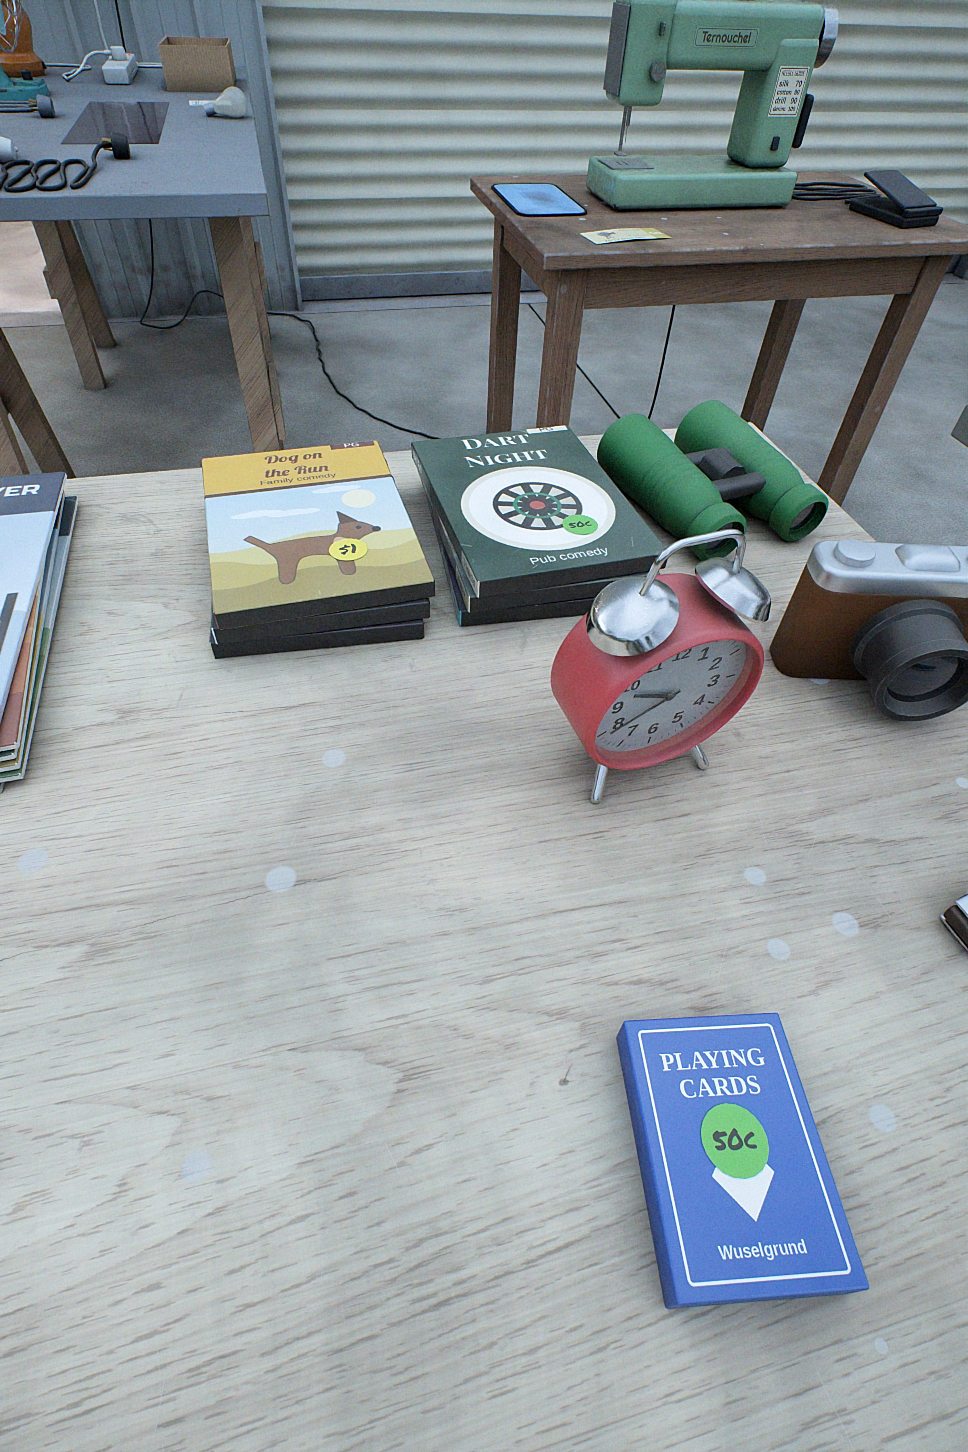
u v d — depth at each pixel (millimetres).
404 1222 264
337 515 501
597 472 553
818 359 2806
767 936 345
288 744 415
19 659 418
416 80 2618
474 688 451
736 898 359
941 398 2602
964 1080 305
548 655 474
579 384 2572
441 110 2698
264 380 1616
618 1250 261
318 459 552
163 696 437
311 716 430
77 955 327
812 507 557
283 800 389
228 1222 262
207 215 1248
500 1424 229
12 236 3481
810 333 2991
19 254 3306
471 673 460
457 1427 229
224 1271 253
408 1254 258
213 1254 256
